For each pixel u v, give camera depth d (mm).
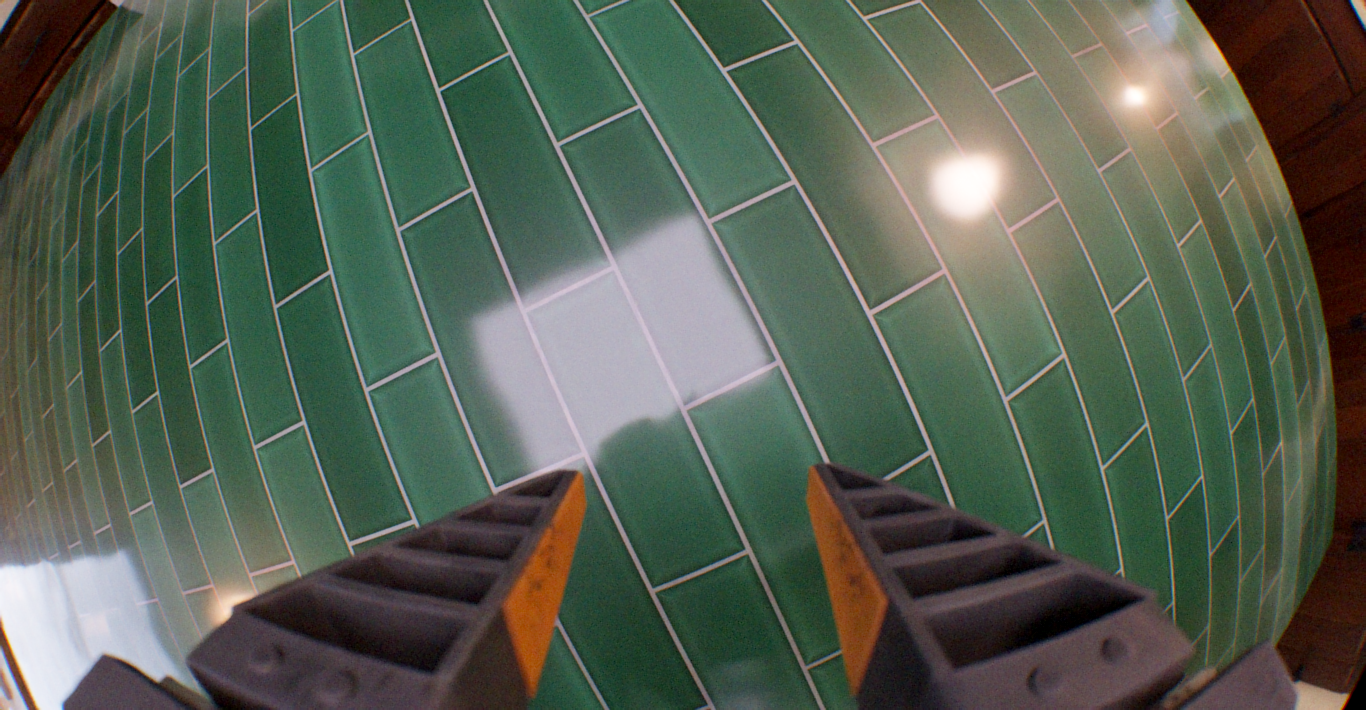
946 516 72
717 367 219
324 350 248
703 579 203
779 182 230
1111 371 186
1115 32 215
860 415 207
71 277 312
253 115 292
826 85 236
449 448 229
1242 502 141
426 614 59
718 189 234
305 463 239
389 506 228
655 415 219
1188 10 205
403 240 252
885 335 211
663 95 246
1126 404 181
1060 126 213
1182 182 191
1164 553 156
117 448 266
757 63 243
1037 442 189
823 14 244
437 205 253
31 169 387
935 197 218
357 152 268
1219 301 174
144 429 263
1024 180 212
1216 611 128
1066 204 206
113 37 388
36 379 305
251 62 305
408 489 228
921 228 217
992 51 226
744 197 231
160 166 305
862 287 216
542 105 255
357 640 63
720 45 248
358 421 238
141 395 268
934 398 202
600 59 256
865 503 86
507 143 254
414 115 266
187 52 330
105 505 260
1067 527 177
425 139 262
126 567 248
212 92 308
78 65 406
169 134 310
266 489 240
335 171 268
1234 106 185
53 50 492
